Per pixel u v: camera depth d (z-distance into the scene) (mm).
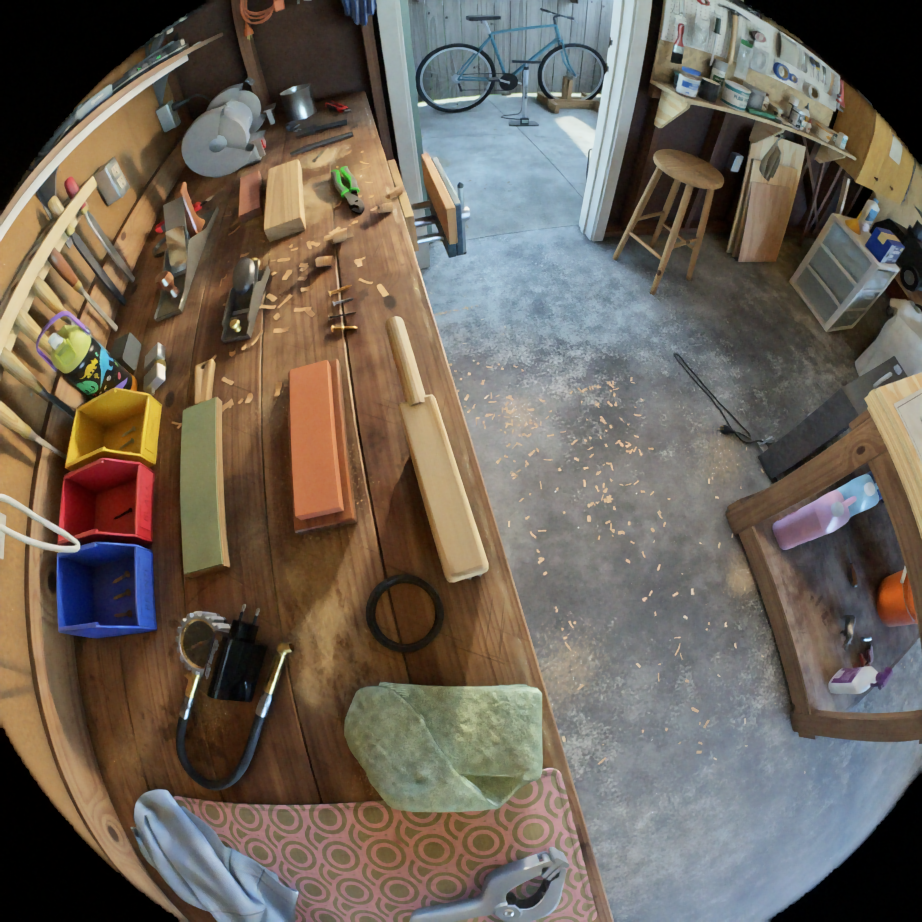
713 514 1374
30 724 216
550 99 2723
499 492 1428
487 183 2202
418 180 1445
